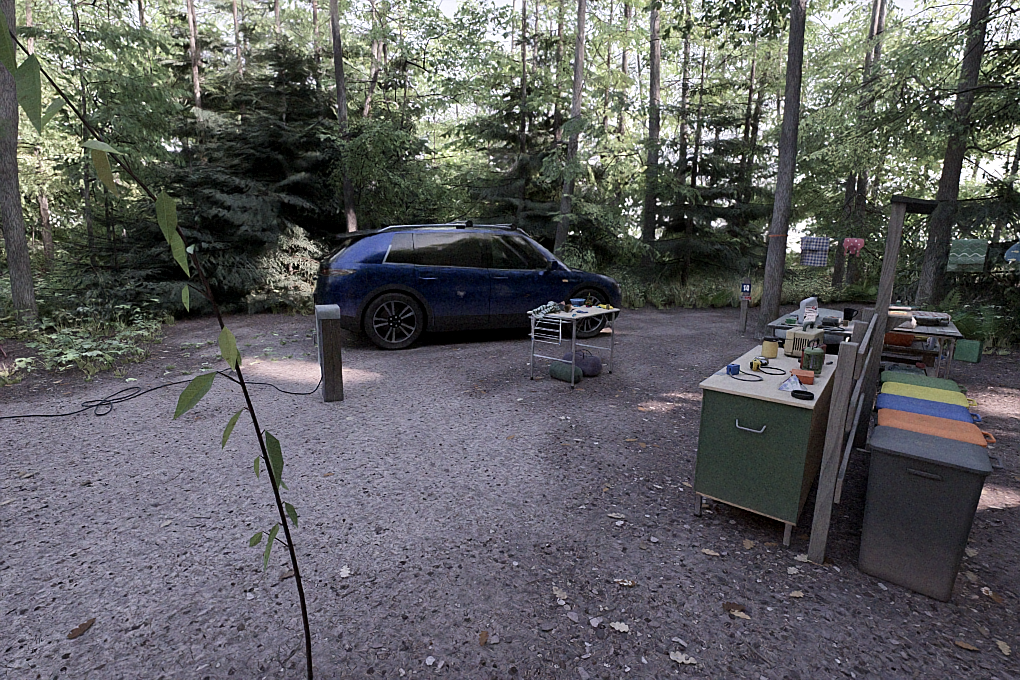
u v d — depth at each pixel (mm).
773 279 7127
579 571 2015
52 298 7025
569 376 4734
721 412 2284
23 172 14575
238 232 8590
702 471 2381
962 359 6095
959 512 1799
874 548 1999
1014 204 7696
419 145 10396
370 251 5880
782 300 11792
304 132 9549
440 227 6451
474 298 6320
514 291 6506
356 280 5781
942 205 7805
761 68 14878
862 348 1985
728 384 2322
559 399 4268
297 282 9475
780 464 2153
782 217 6949
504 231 6579
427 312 6125
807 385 2330
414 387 4541
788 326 4120
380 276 5863
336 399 4110
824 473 2032
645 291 11635
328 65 14644
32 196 13301
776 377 2466
